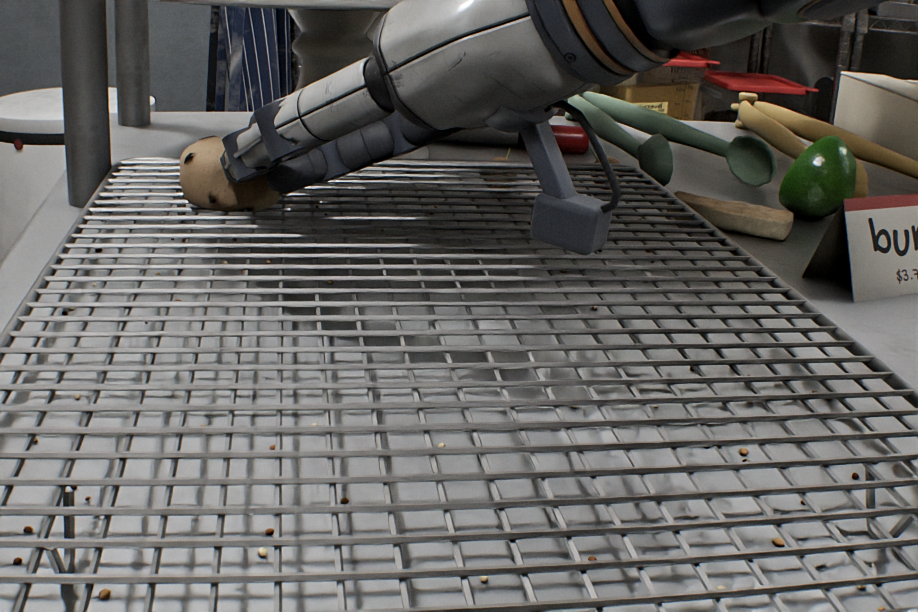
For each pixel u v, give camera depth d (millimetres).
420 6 340
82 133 520
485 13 329
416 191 522
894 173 728
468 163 577
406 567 255
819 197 565
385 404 293
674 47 332
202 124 750
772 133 736
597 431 328
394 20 345
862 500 293
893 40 2744
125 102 730
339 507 241
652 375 371
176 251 474
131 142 686
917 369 387
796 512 286
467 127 368
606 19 315
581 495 291
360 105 361
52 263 390
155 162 551
